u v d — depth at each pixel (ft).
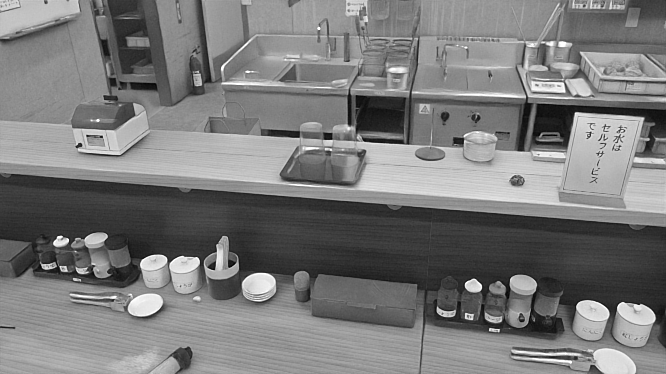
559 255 4.380
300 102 11.072
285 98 11.097
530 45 11.661
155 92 19.333
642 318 4.062
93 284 4.978
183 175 4.255
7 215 5.422
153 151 4.685
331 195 4.058
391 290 4.490
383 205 4.492
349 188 4.006
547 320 4.123
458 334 4.310
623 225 4.148
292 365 4.058
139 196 4.965
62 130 5.179
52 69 12.266
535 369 3.969
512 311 4.288
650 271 4.283
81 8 13.083
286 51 12.949
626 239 4.197
